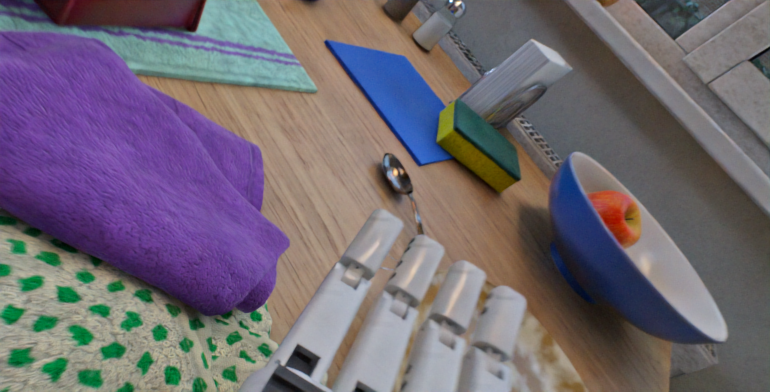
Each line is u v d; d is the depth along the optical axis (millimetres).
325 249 258
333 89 389
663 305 358
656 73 609
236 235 185
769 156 709
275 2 421
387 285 160
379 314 145
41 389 112
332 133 343
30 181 136
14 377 110
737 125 727
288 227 249
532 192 577
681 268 520
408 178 360
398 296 157
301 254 243
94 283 137
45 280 128
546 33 775
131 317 137
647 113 706
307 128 324
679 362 638
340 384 121
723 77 712
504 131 671
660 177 707
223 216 193
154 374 131
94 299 134
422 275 164
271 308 209
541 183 630
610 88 731
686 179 688
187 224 164
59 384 115
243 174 234
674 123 687
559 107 779
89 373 121
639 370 448
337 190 301
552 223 444
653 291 356
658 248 542
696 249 692
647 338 522
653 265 535
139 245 145
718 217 671
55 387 114
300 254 243
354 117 382
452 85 641
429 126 472
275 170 272
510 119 672
